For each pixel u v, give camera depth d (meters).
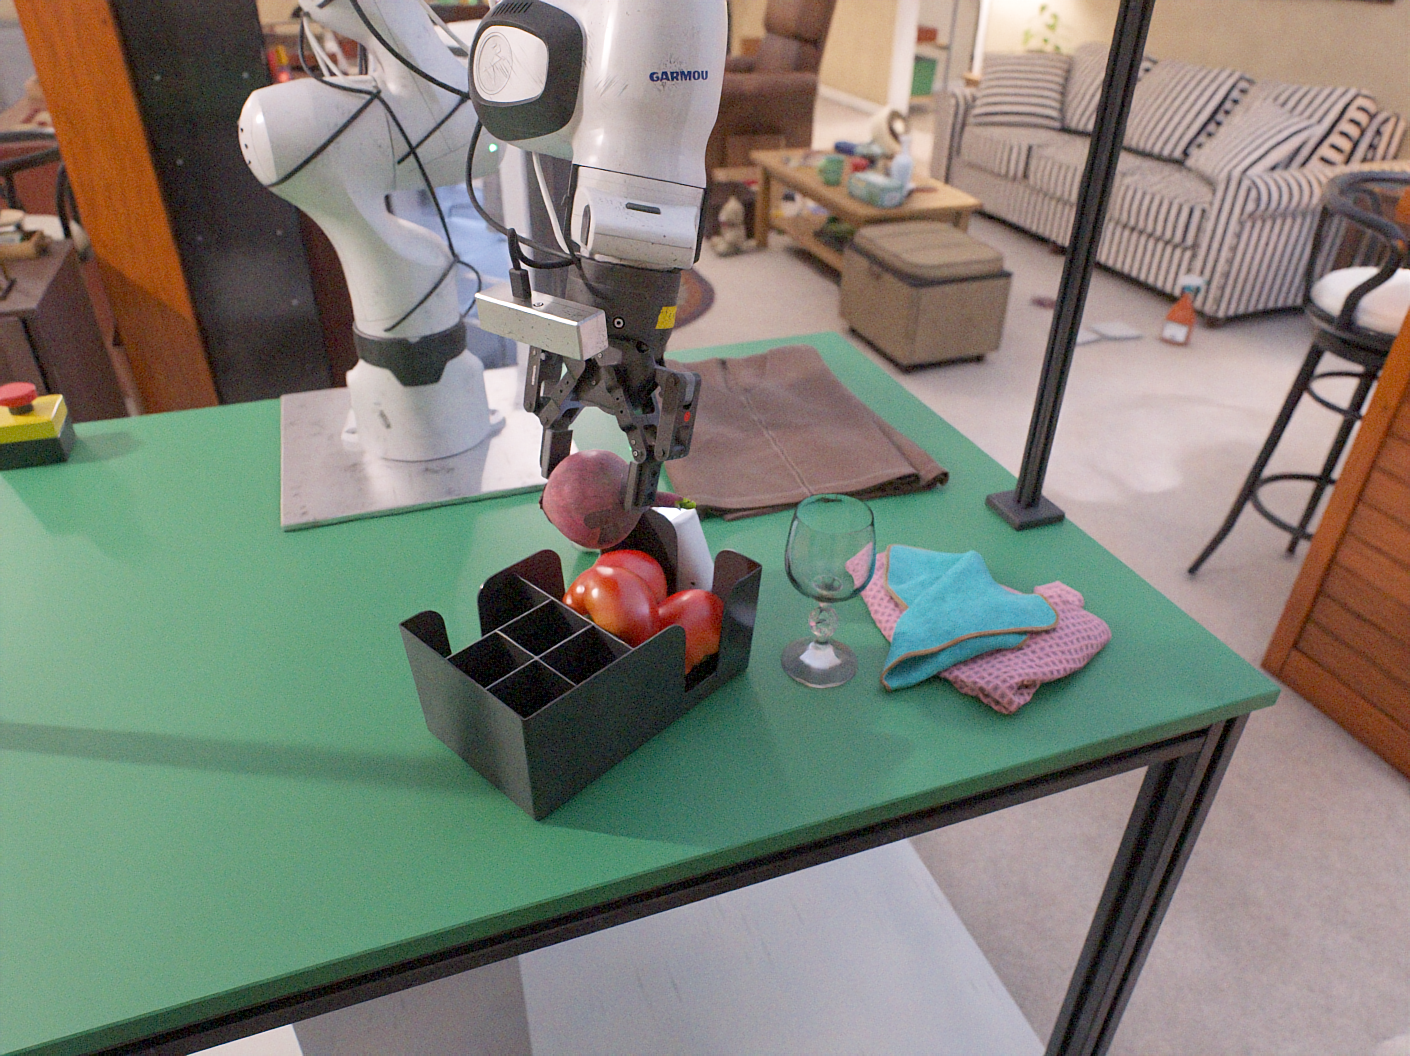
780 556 0.975
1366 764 2.002
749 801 0.709
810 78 5.585
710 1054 1.239
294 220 2.175
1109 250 4.480
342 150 0.926
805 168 4.413
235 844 0.669
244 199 2.120
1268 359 3.799
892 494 1.075
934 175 5.598
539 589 0.754
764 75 5.523
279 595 0.906
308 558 0.957
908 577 0.931
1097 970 1.061
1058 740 0.767
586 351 0.588
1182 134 4.543
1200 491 2.928
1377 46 4.158
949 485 1.100
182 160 2.042
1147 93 4.763
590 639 0.724
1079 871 1.768
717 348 1.422
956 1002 1.304
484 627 0.768
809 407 1.226
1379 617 1.972
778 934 1.385
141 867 0.652
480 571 0.944
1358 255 4.094
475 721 0.681
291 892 0.638
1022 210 4.993
